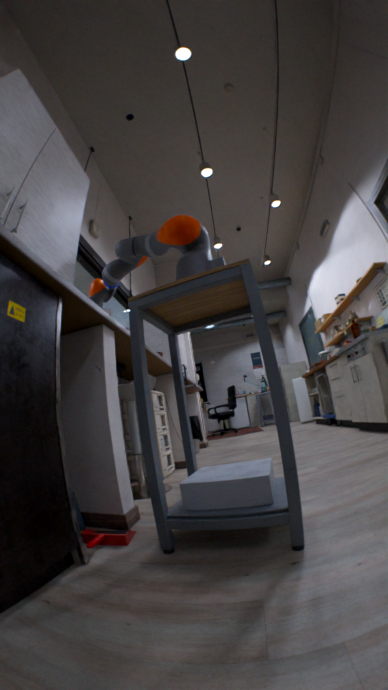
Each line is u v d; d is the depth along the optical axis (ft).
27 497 1.470
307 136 6.779
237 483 2.229
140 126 6.075
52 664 0.390
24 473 1.538
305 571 1.350
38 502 1.567
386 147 3.807
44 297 2.277
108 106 4.949
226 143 7.308
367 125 3.946
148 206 10.162
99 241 7.226
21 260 1.871
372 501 2.111
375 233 6.188
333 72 3.418
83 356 3.559
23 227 2.137
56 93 3.761
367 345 5.590
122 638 0.791
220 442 13.206
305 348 16.997
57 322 2.466
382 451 3.790
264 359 2.207
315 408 12.070
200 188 9.582
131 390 5.148
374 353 5.317
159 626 0.949
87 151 6.385
